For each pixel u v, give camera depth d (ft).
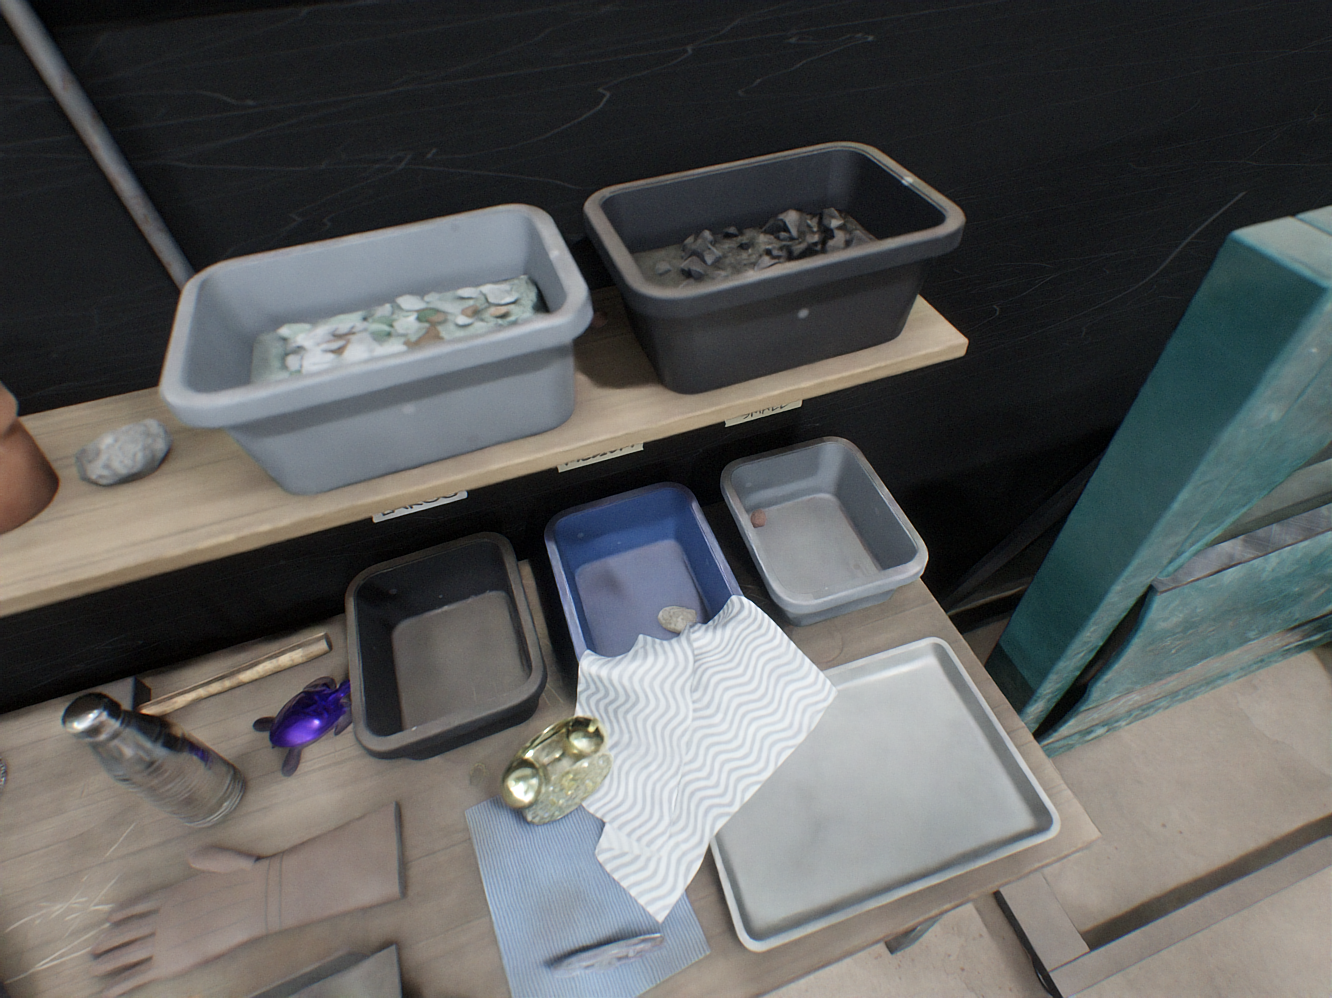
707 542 3.150
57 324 2.218
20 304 2.145
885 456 4.233
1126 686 3.525
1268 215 3.885
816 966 2.352
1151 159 3.304
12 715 3.077
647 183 2.382
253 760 2.899
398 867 2.562
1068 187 3.250
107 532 1.995
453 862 2.608
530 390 2.042
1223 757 5.251
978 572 3.744
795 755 2.824
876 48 2.496
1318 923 4.520
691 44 2.280
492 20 2.053
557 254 2.080
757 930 2.415
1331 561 3.294
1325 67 3.276
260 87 1.977
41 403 2.367
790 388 2.319
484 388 1.975
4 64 1.770
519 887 2.533
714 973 2.346
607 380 2.378
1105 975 4.001
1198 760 5.243
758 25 2.310
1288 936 4.479
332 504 2.036
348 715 3.001
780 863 2.559
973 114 2.814
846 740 2.858
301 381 1.711
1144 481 2.482
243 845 2.676
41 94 1.832
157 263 2.195
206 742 2.960
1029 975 4.391
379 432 1.959
